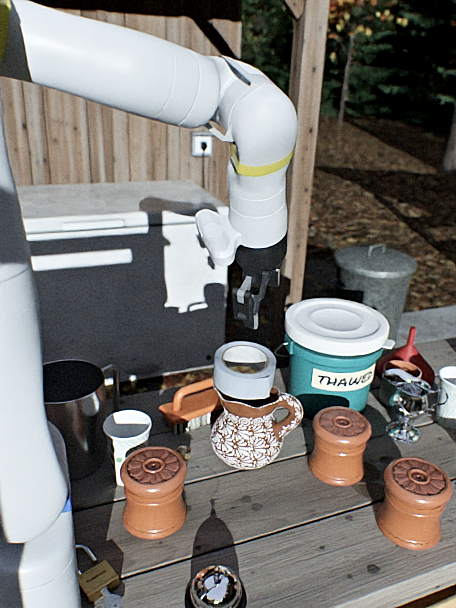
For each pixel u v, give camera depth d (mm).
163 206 2451
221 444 974
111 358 2553
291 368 1158
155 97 488
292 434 1103
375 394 1249
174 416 1068
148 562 813
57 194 2553
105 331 2490
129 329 2533
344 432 956
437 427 1148
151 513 840
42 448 506
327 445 961
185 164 3042
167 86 487
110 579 763
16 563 565
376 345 1068
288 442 1080
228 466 1009
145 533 849
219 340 2747
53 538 591
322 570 815
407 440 1099
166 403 1179
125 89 475
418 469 876
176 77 489
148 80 476
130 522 861
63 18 459
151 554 826
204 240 697
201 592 729
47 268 2281
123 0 2635
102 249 2339
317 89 2014
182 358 2704
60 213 2271
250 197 637
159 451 888
